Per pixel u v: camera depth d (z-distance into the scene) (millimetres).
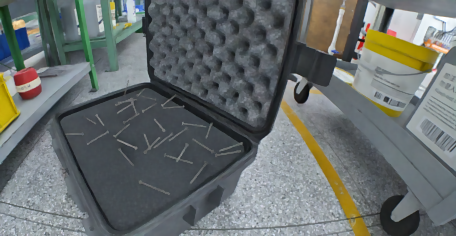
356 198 369
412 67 250
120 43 1764
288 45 237
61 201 419
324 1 1005
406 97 294
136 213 266
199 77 451
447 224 240
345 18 1038
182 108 483
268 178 451
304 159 492
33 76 523
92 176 321
